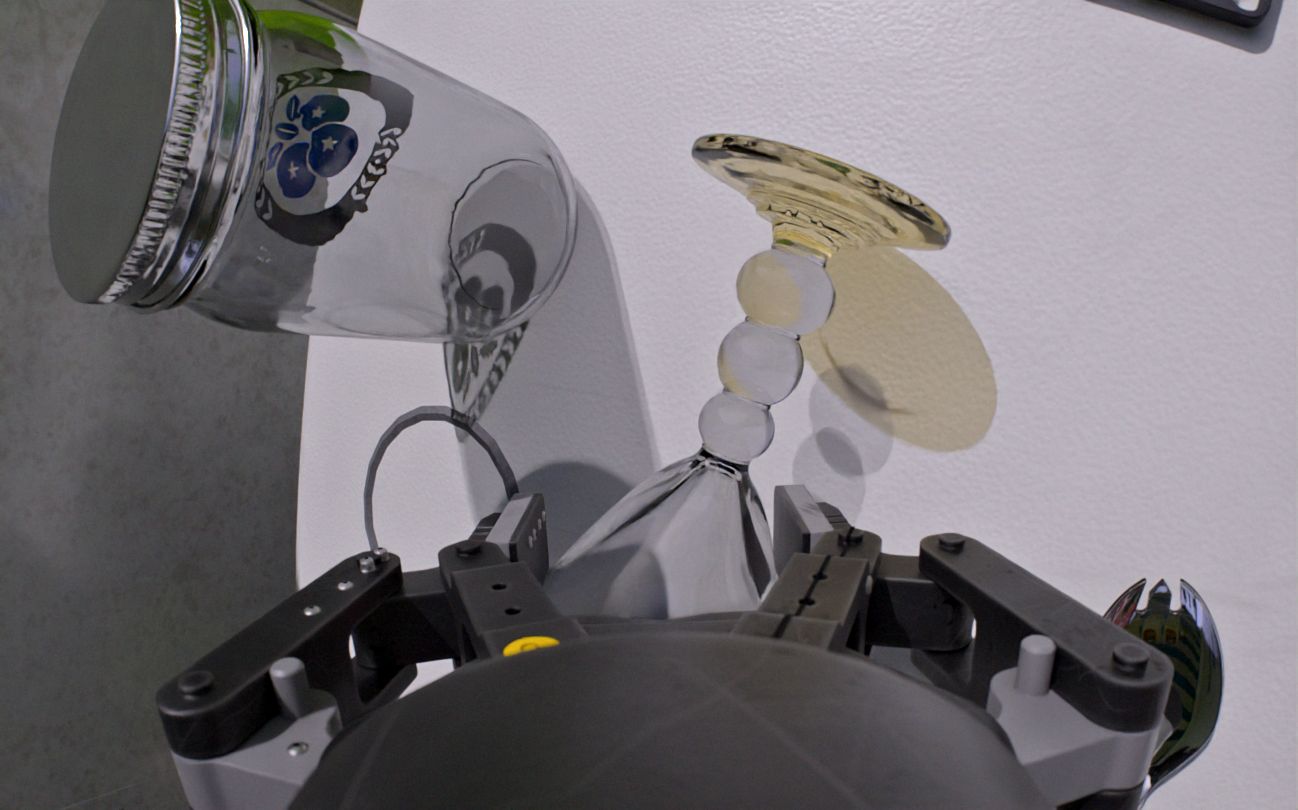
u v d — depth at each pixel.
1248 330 0.146
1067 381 0.167
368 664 0.127
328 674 0.104
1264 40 0.140
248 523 0.434
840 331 0.195
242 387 0.420
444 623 0.130
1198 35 0.148
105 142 0.122
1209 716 0.143
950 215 0.180
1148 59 0.154
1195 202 0.151
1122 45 0.157
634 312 0.225
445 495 0.262
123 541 0.356
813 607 0.097
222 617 0.421
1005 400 0.175
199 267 0.127
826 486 0.197
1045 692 0.090
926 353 0.184
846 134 0.193
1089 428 0.165
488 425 0.252
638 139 0.224
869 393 0.191
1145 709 0.077
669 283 0.219
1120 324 0.161
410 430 0.271
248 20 0.122
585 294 0.233
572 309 0.235
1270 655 0.141
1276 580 0.142
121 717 0.357
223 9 0.121
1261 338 0.144
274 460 0.448
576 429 0.235
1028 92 0.169
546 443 0.240
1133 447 0.159
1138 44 0.155
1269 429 0.143
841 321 0.195
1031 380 0.171
